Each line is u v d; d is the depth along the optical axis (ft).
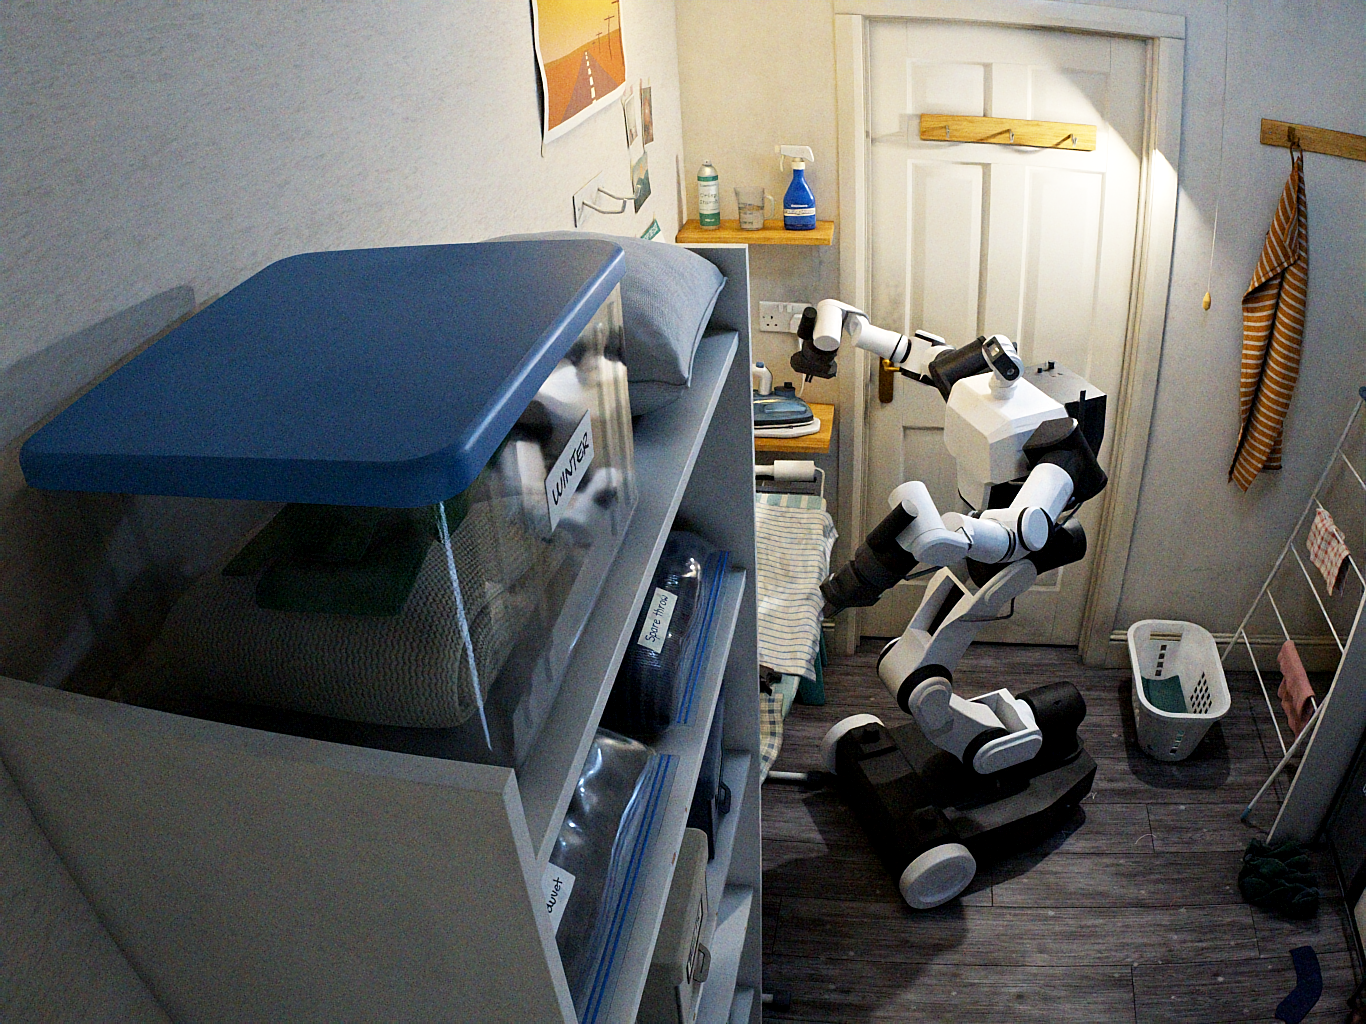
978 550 5.635
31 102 1.798
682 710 3.587
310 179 3.060
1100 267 8.834
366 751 1.604
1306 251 7.695
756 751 5.077
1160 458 9.386
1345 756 7.557
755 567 4.517
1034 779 8.651
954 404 7.176
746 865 5.549
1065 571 10.532
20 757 1.820
